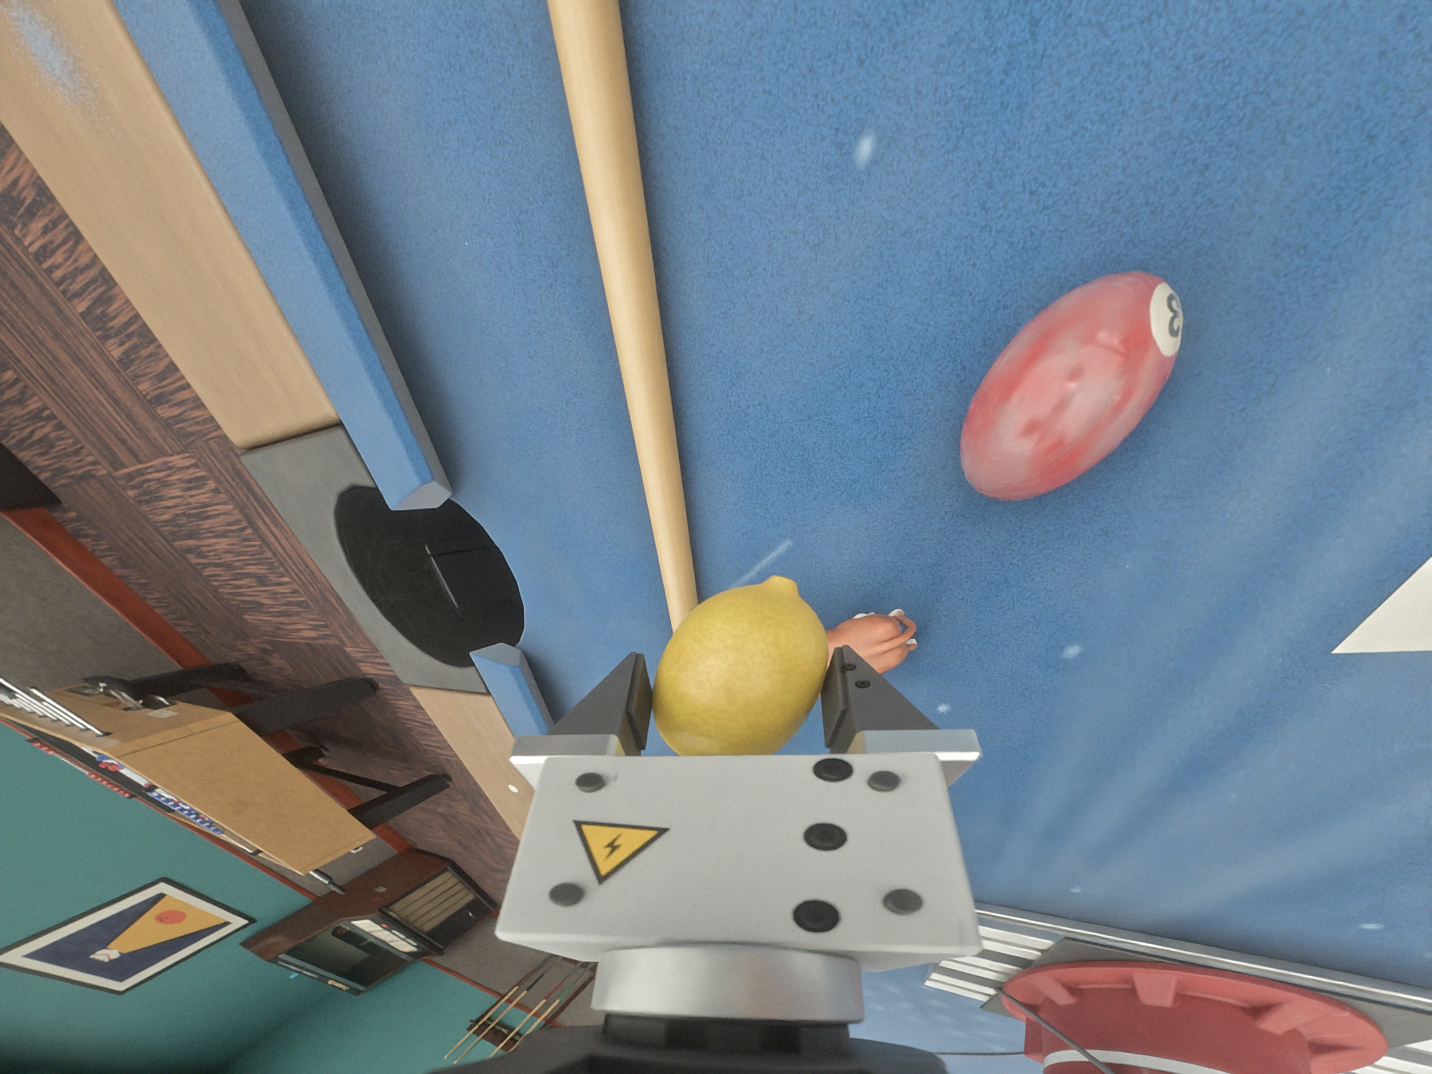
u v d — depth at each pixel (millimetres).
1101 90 118
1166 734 232
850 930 72
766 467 212
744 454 211
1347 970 298
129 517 1581
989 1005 466
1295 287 128
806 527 225
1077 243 136
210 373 257
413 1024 3468
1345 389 137
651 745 415
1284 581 173
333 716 2259
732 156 149
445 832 3080
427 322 222
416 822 3182
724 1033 67
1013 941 371
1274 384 141
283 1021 3561
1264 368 140
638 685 124
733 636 111
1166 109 116
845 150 140
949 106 128
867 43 125
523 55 150
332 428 253
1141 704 225
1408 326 126
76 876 2300
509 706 401
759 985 67
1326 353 133
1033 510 186
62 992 2445
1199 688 210
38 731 1841
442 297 212
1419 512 148
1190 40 109
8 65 182
